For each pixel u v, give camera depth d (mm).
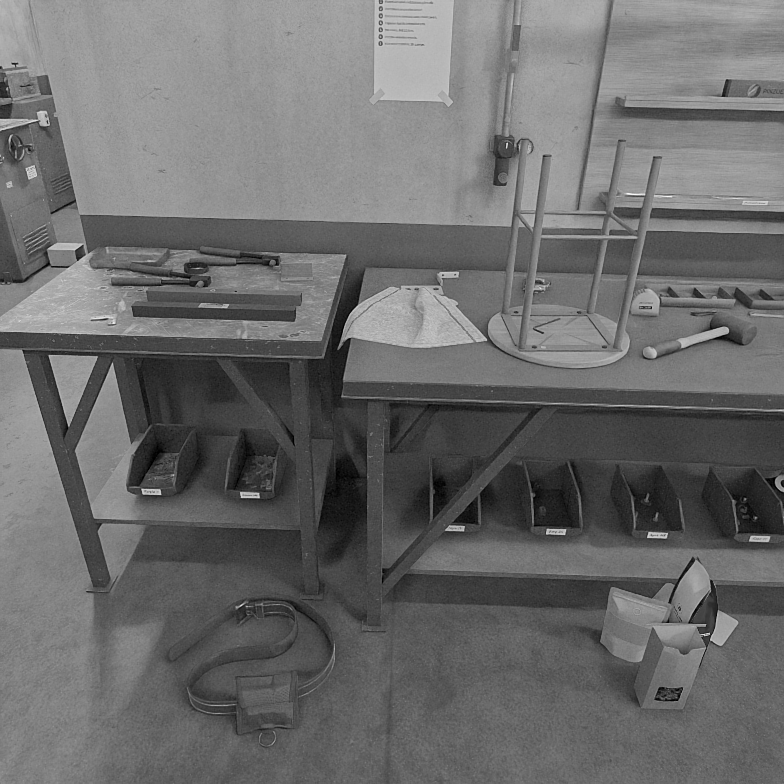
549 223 1996
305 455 1727
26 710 1653
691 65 1751
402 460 2285
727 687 1753
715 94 1785
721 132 1833
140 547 2166
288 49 1776
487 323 1707
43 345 1526
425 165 1920
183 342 1512
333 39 1761
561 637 1884
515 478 2208
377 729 1629
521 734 1625
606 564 1866
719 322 1643
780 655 1845
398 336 1617
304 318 1612
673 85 1777
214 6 1730
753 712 1690
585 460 2307
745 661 1826
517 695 1719
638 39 1724
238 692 1612
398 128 1870
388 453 2320
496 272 2054
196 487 2052
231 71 1808
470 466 2097
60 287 1758
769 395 1414
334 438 2340
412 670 1778
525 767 1553
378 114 1853
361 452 2452
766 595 2039
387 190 1960
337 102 1840
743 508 2045
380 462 1596
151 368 2293
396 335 1621
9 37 5789
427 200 1971
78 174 1961
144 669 1764
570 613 1961
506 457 1583
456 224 2006
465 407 2339
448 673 1772
